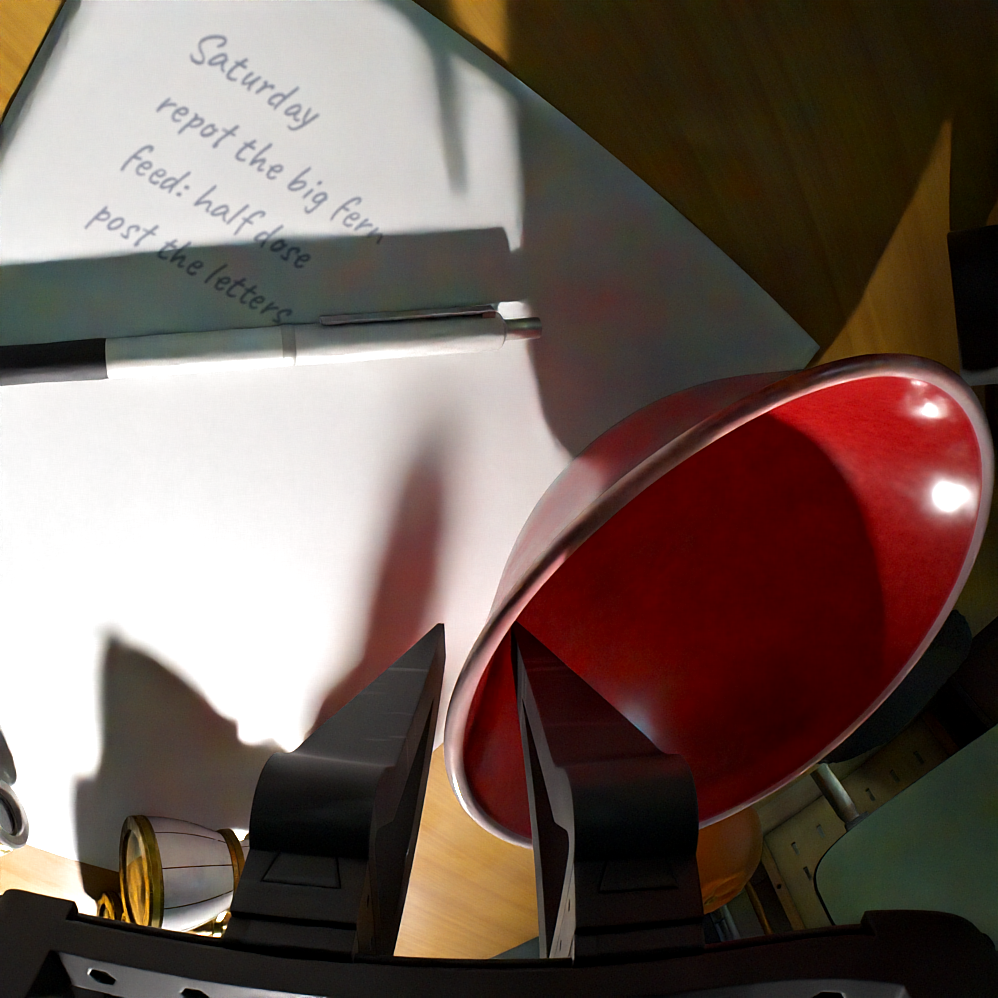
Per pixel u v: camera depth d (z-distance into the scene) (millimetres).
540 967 90
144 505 207
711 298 184
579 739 126
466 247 178
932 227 174
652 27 156
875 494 165
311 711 245
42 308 183
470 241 177
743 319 186
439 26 156
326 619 227
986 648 1325
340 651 233
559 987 83
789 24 153
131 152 168
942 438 136
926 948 68
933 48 152
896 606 164
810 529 185
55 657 232
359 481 205
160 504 207
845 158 167
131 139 167
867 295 184
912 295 183
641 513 195
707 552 200
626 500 127
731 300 184
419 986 90
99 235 176
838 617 179
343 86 162
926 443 142
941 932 69
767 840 1694
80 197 172
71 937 109
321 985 94
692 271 180
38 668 234
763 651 193
